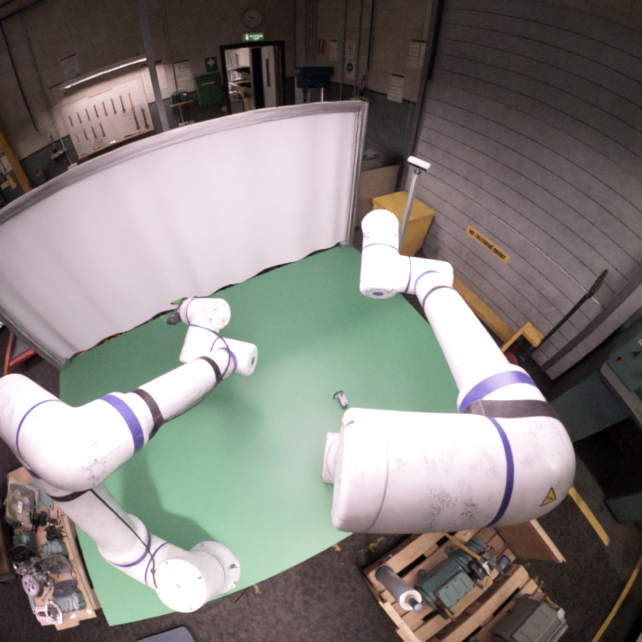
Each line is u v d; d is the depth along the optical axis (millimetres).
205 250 1235
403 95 2275
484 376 306
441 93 1844
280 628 999
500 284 2237
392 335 1297
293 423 1033
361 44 2262
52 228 723
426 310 562
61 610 655
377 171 2683
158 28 2030
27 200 563
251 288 1457
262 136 983
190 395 529
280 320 1334
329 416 1055
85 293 994
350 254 1645
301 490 878
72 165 2630
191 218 1076
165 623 909
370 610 1084
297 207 1325
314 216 1451
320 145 1141
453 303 490
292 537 772
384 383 1147
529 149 1496
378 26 1946
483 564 921
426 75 1789
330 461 648
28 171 2231
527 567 1133
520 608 815
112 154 669
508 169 1729
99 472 266
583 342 1653
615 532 1105
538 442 194
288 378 1151
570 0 615
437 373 1177
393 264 686
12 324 765
